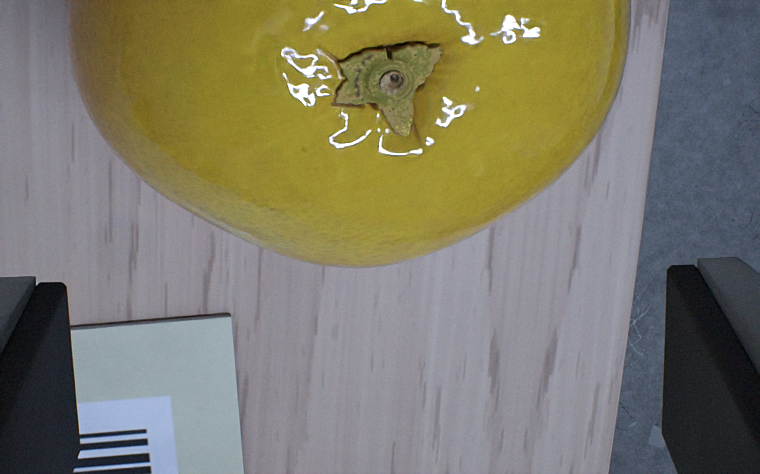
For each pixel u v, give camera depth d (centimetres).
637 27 29.2
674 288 10.9
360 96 21.7
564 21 22.1
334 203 22.5
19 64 28.3
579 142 23.6
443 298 31.0
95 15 22.5
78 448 11.4
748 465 8.7
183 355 30.8
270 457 32.0
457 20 21.3
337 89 21.6
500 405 32.1
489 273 30.9
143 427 31.3
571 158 23.9
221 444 31.6
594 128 23.8
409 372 31.6
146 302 30.4
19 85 28.5
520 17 21.7
